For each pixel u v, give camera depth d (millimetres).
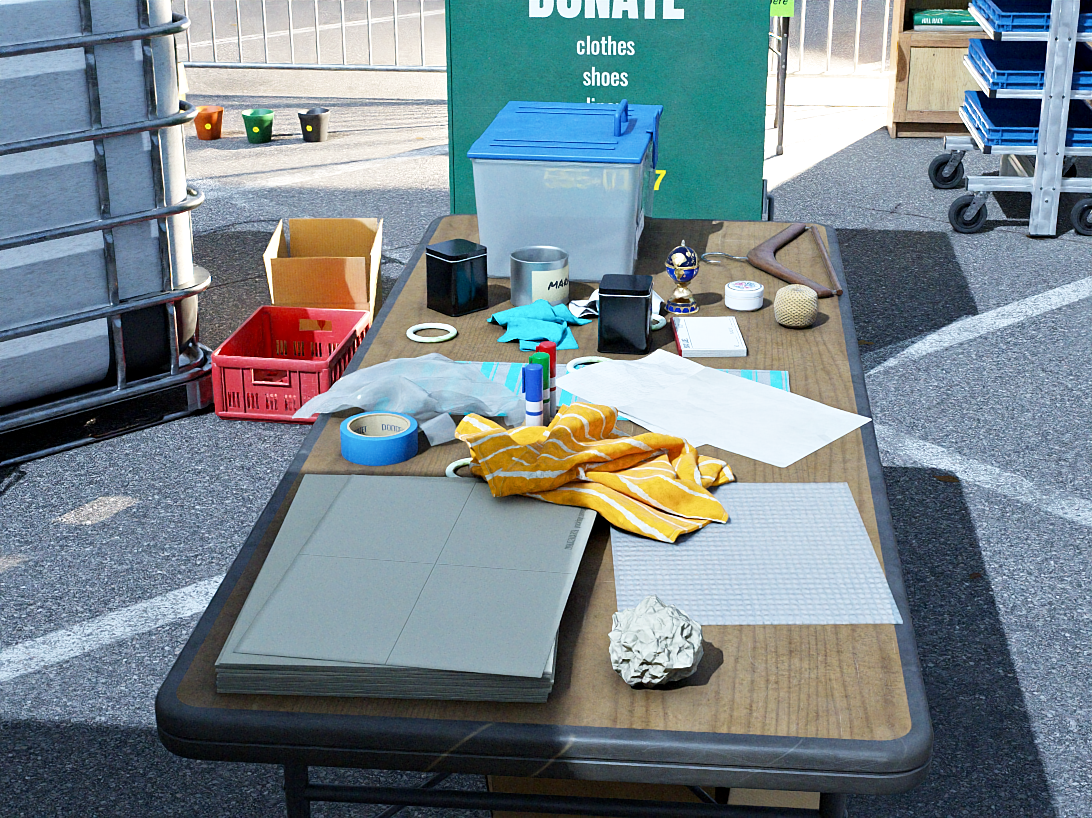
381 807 2838
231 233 5923
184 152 4339
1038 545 3711
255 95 8013
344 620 1809
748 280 2982
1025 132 5762
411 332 2717
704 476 2168
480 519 2032
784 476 2226
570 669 1783
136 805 2846
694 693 1739
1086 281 5400
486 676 1719
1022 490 3970
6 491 3985
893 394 4524
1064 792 2871
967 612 3439
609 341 2643
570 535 1992
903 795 2864
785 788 1665
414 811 2828
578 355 2642
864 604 1910
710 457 2213
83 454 4180
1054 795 2863
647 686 1745
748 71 3918
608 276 2671
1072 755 2971
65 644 3335
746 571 1983
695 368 2570
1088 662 3259
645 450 2180
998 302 5214
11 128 3903
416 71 7898
